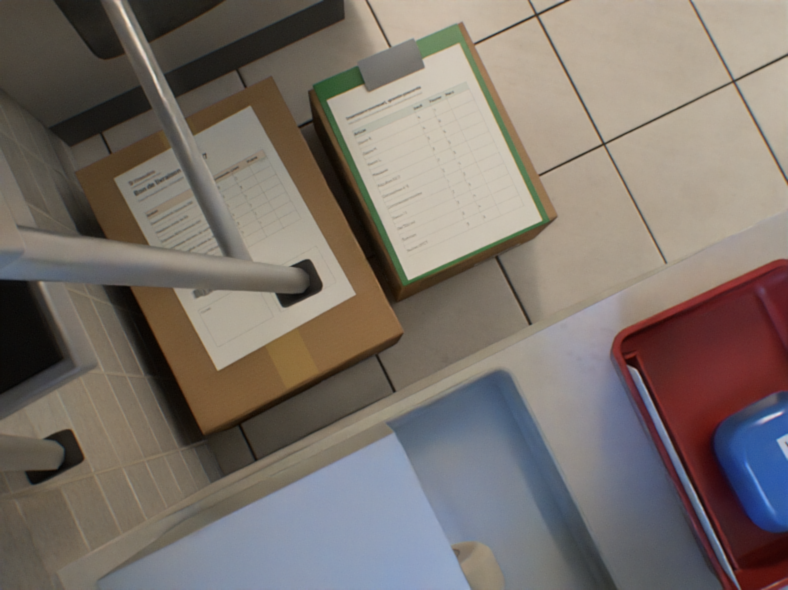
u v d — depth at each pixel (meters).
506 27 1.706
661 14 1.713
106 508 0.914
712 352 0.745
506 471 0.733
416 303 1.653
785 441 0.690
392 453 0.481
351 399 1.634
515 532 0.729
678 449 0.704
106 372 1.168
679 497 0.708
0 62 1.276
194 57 1.550
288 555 0.475
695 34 1.710
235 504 0.548
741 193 1.684
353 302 1.370
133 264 0.400
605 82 1.698
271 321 1.362
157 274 0.427
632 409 0.743
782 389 0.743
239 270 0.538
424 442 0.734
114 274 0.387
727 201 1.682
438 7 1.705
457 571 0.476
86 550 0.807
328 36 1.696
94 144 1.668
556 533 0.730
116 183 1.377
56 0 1.042
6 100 1.343
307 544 0.475
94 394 1.064
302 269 0.696
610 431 0.741
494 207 1.454
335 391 1.635
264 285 0.591
